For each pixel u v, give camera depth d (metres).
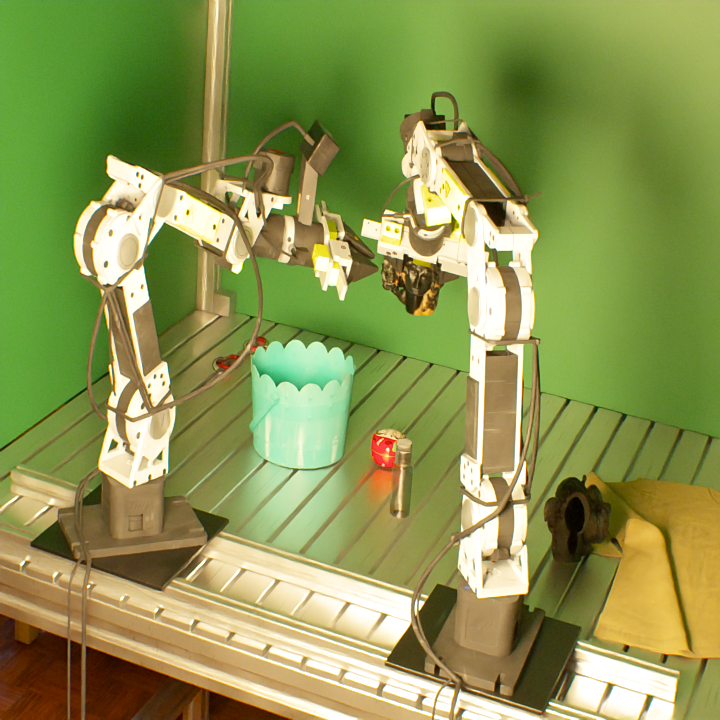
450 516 2.647
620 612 2.411
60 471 2.644
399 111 3.144
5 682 3.847
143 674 3.949
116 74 2.887
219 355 3.158
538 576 2.522
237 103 3.272
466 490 2.197
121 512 2.342
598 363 3.100
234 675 2.270
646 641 2.342
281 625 2.225
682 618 2.386
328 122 3.205
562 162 3.042
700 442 3.015
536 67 3.021
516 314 2.111
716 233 2.958
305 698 2.233
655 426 3.061
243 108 3.269
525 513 2.156
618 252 3.038
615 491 2.787
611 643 2.333
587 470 2.855
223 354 3.164
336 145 2.448
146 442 2.334
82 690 2.294
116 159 2.256
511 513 2.149
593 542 2.554
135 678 3.929
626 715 2.167
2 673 3.880
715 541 2.649
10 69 2.547
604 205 3.029
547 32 2.998
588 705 2.181
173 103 3.124
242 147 3.289
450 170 2.232
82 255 2.228
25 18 2.566
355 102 3.175
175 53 3.099
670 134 2.951
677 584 2.505
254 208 2.409
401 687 2.174
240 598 2.345
